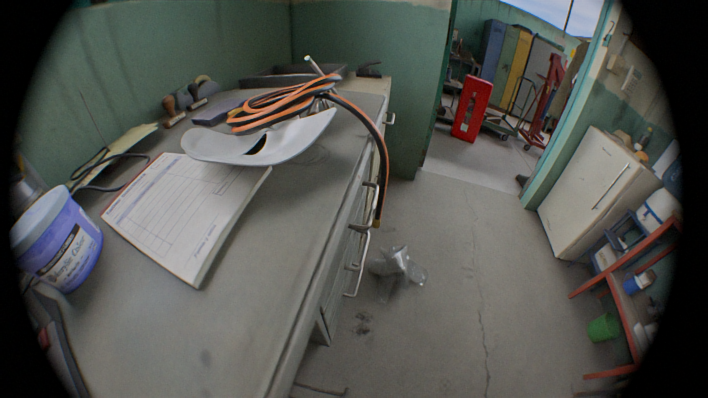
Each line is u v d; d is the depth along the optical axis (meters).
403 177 1.410
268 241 0.150
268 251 0.144
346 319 0.757
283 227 0.161
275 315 0.111
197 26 0.388
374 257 0.976
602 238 0.583
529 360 0.511
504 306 0.739
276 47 0.836
